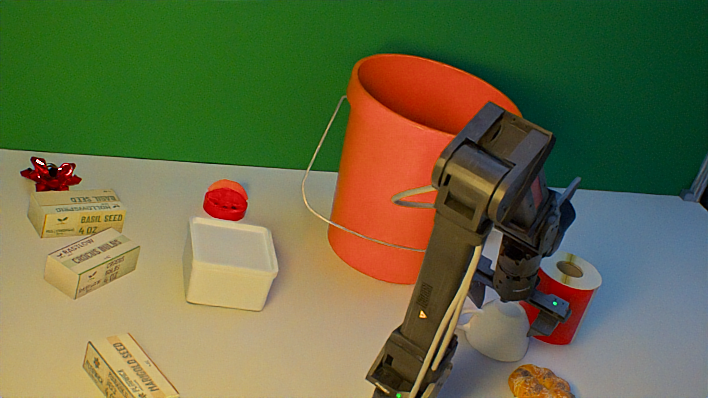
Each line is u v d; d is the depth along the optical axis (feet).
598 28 7.051
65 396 4.737
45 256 5.474
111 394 4.759
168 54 6.178
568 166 7.561
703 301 6.898
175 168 6.470
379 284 6.074
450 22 6.670
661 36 7.250
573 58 7.108
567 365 5.938
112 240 5.492
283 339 5.456
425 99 6.360
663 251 7.290
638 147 7.681
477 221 4.381
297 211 6.453
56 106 6.119
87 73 6.079
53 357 4.911
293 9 6.288
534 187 4.788
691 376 6.179
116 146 6.364
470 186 4.346
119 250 5.441
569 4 6.885
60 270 5.251
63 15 5.869
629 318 6.497
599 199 7.651
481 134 4.446
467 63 6.861
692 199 8.020
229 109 6.481
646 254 7.192
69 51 5.981
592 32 7.052
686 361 6.290
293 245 6.154
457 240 4.486
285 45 6.387
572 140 7.454
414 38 6.645
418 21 6.594
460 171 4.361
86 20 5.924
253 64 6.383
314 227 6.363
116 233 5.548
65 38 5.937
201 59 6.260
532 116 7.239
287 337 5.478
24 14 5.798
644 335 6.391
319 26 6.396
